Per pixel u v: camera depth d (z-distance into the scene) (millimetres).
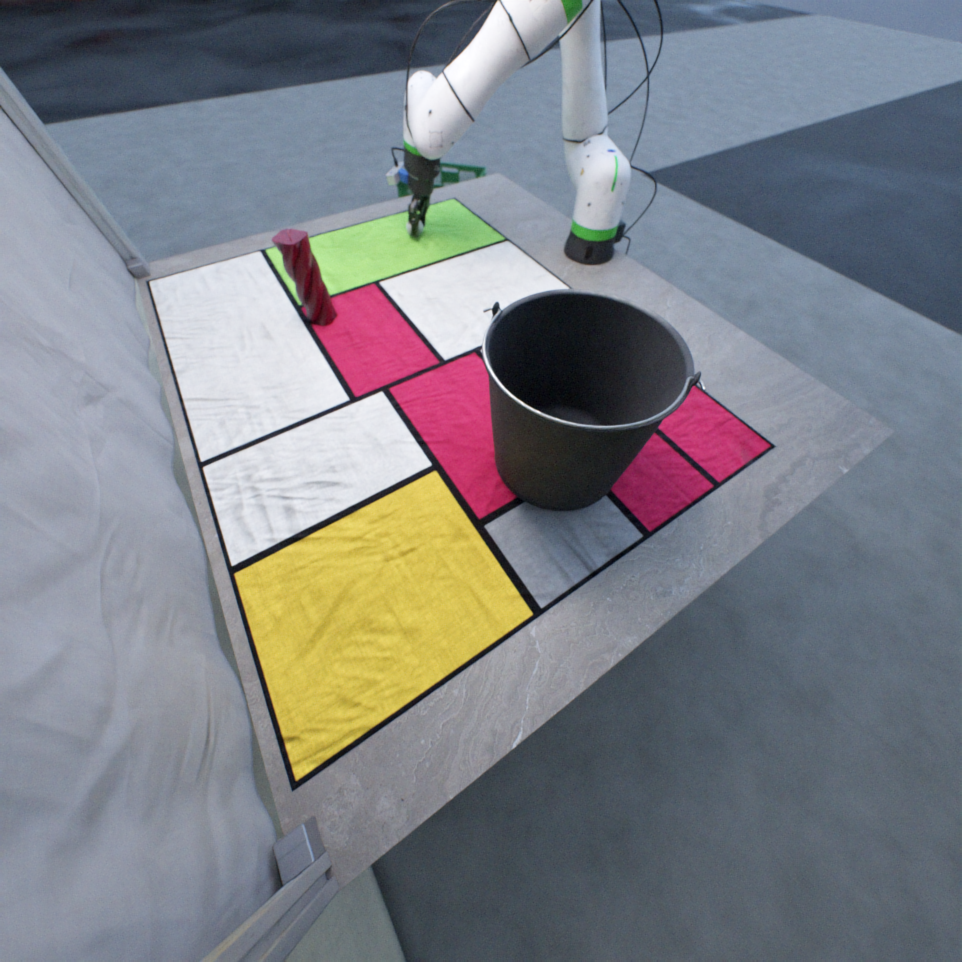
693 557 643
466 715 516
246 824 415
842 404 841
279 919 323
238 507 679
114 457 542
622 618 588
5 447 368
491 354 564
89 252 868
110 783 302
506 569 626
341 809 461
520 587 610
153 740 354
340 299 1016
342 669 543
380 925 889
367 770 482
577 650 562
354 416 797
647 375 619
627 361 647
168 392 827
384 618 581
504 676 542
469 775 481
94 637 360
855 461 757
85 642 347
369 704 520
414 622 579
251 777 472
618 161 935
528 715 517
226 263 1102
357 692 528
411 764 486
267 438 763
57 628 331
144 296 1013
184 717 403
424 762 488
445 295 1034
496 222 1261
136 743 336
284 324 956
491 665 550
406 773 481
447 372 873
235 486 702
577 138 1029
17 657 282
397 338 934
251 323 957
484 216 1283
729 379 877
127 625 412
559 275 1097
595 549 647
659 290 1065
